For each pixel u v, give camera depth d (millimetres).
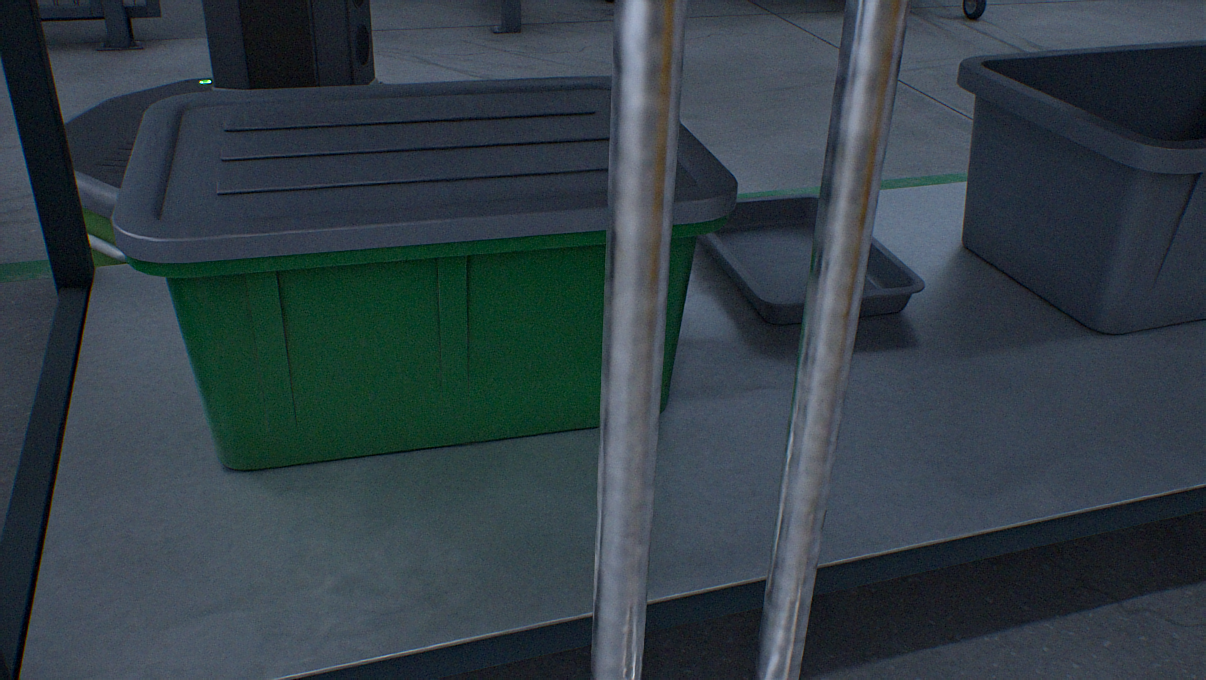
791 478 549
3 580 837
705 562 879
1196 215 1170
